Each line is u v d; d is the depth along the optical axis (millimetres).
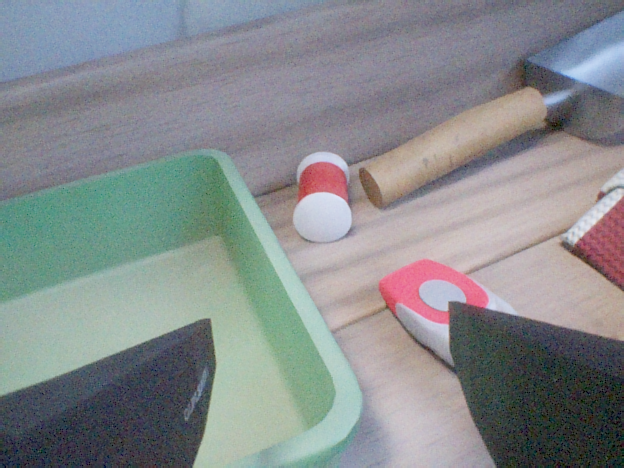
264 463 126
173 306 237
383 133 317
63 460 56
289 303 168
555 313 216
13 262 241
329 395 144
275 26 256
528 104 286
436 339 189
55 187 237
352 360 208
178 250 265
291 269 178
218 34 252
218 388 200
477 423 90
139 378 73
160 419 78
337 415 133
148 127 255
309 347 155
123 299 244
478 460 172
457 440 178
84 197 238
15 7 240
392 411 189
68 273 253
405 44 290
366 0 270
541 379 67
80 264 253
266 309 205
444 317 194
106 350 221
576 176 288
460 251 251
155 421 77
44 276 250
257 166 292
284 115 282
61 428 56
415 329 200
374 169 269
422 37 293
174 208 256
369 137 314
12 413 57
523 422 73
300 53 268
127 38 266
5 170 238
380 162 272
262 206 298
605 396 55
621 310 214
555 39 334
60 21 250
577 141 316
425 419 185
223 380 202
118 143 253
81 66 237
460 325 95
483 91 332
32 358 221
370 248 260
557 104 300
